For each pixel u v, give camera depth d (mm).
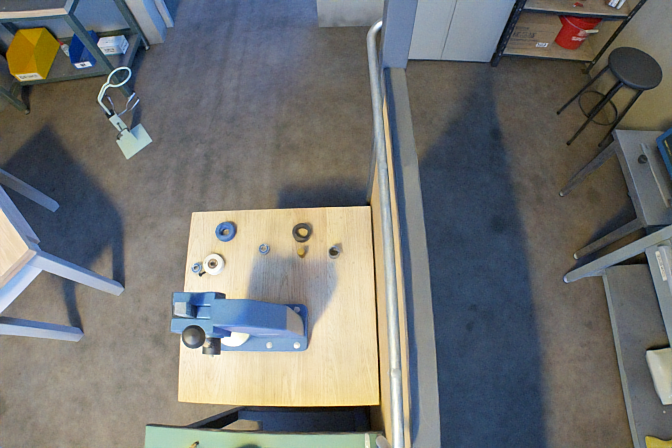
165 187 2094
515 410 1651
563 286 1854
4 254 1175
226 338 1037
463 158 2123
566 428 1607
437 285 1875
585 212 1998
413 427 479
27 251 1183
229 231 1175
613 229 1959
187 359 1063
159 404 1685
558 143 2160
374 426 1334
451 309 1832
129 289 1888
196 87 2350
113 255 1955
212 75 2382
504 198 2033
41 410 1662
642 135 1460
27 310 1847
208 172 2119
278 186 2078
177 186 2093
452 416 1655
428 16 1977
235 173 2112
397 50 648
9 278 1180
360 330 1089
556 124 2211
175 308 704
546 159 2120
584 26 2059
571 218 1986
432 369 506
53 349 1772
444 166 2106
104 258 1950
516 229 1969
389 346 475
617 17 1906
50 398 1684
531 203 2021
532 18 2074
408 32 606
